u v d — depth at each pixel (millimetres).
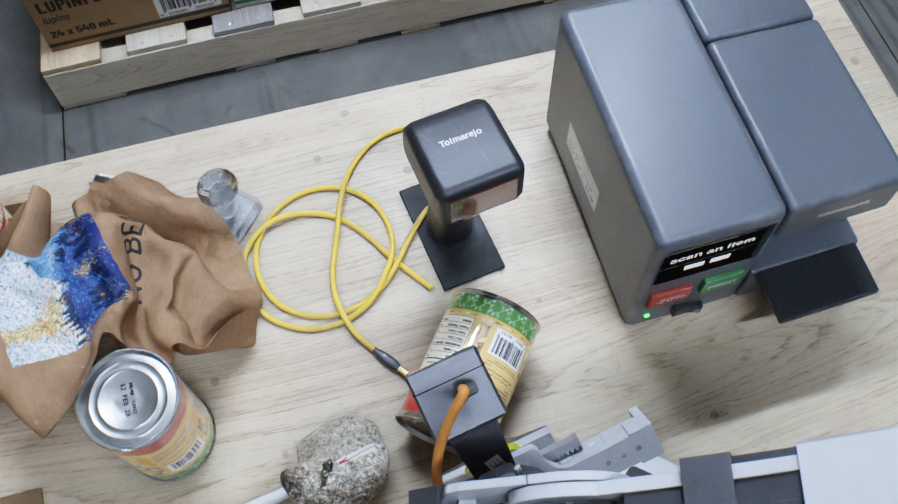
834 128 671
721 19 726
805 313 708
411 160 662
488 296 702
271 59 2010
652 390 735
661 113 678
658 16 728
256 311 733
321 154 854
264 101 1962
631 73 698
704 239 629
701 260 661
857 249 737
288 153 855
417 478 696
